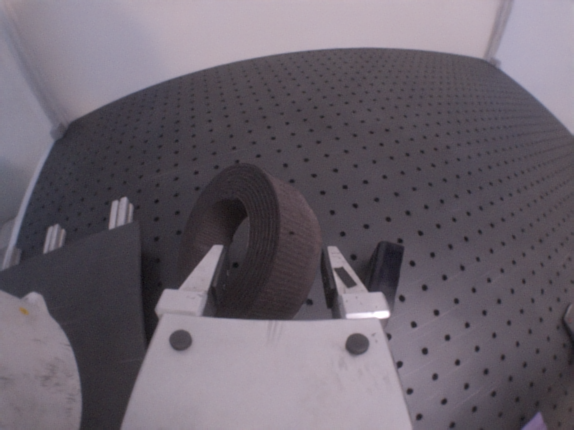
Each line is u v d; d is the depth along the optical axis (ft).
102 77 1.206
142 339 0.520
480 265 0.683
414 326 0.619
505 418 0.402
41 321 0.452
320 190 0.860
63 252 0.651
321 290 0.675
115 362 0.479
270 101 1.178
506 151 0.996
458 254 0.710
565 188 0.865
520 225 0.755
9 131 1.991
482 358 0.524
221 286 0.330
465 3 1.315
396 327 0.607
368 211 0.809
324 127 1.049
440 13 1.418
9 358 0.260
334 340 0.197
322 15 1.365
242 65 1.460
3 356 0.246
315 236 0.361
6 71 1.395
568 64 0.978
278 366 0.174
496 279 0.650
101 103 1.349
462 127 1.081
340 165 0.922
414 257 0.715
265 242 0.322
